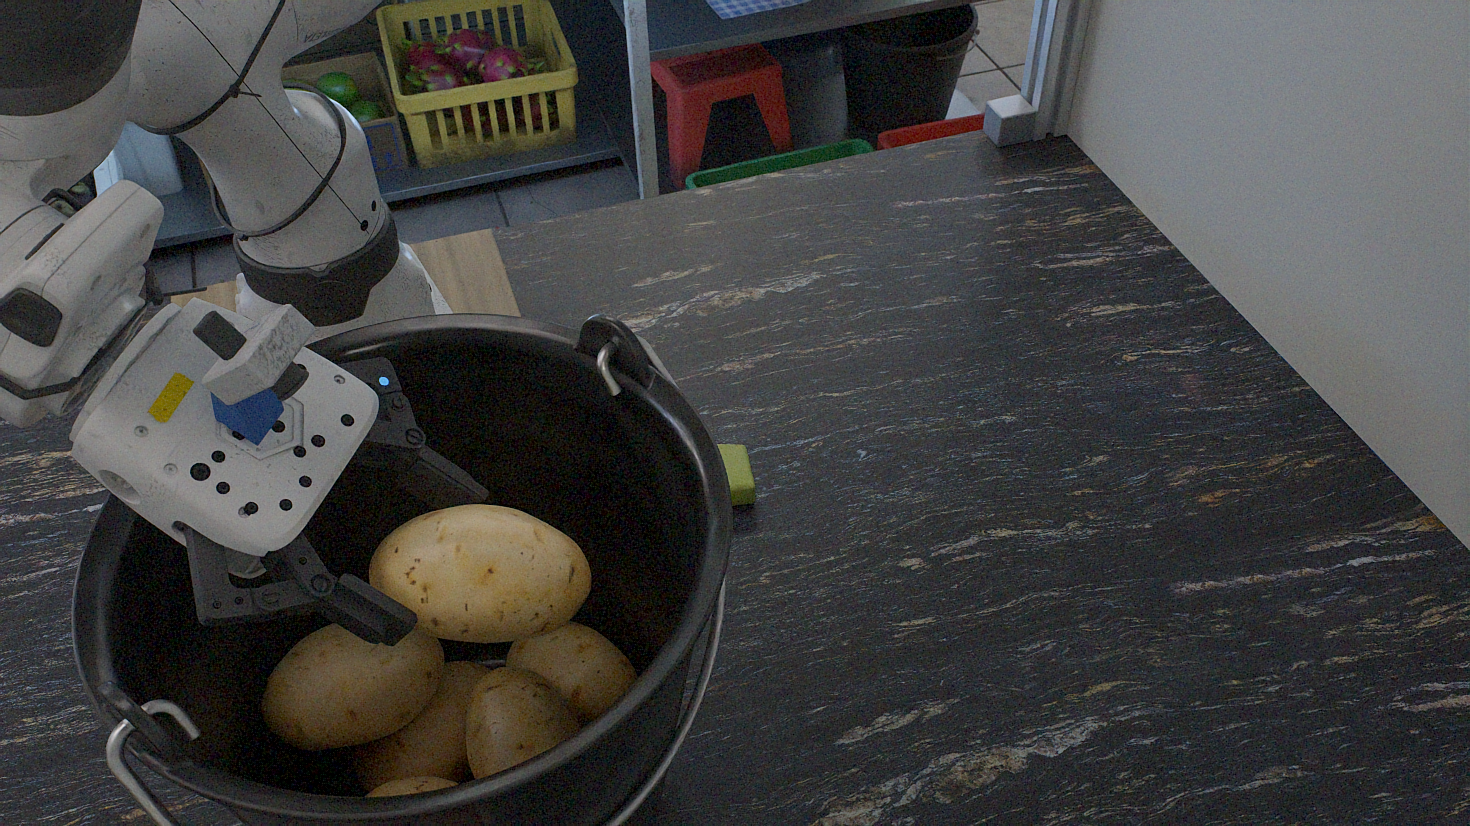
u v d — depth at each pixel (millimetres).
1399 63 880
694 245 1197
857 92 2588
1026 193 1252
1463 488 918
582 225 1221
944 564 922
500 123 2587
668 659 554
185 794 797
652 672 551
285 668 708
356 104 2577
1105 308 1126
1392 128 900
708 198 1251
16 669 865
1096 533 942
